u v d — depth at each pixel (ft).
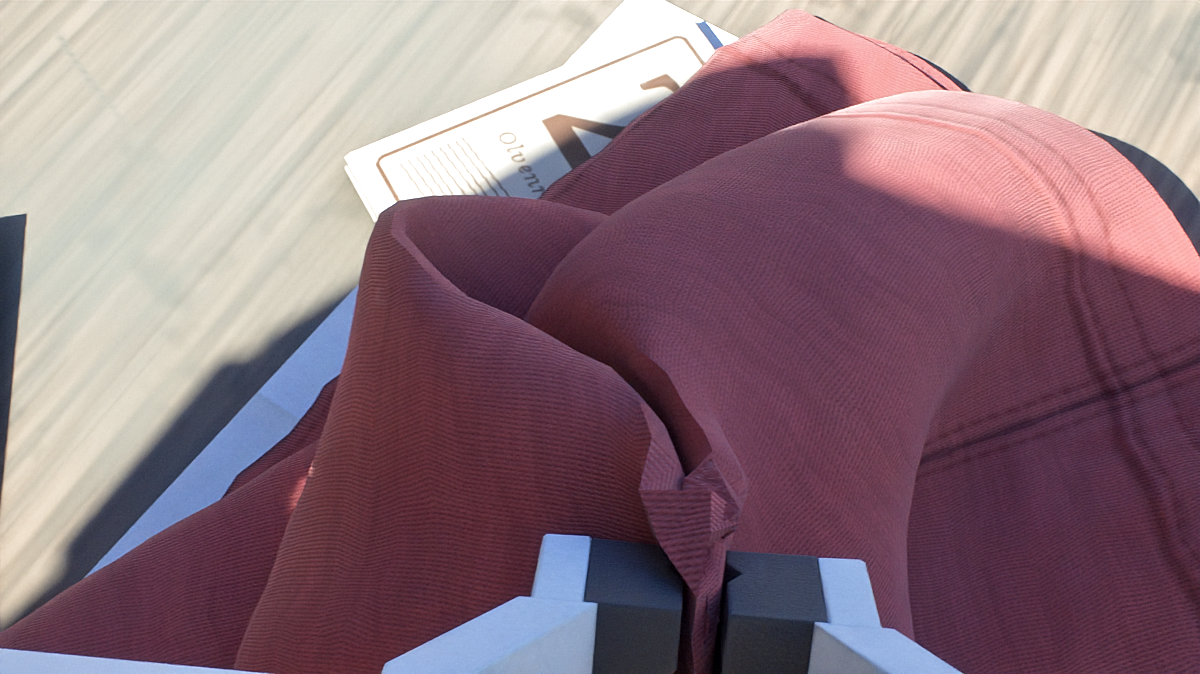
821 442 0.586
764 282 0.606
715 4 0.940
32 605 0.749
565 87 0.883
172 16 0.940
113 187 0.876
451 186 0.849
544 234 0.708
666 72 0.888
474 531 0.563
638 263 0.607
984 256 0.659
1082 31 0.926
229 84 0.912
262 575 0.678
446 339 0.573
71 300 0.838
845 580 0.511
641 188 0.826
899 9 0.936
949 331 0.636
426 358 0.577
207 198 0.871
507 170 0.854
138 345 0.823
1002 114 0.727
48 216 0.866
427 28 0.933
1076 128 0.737
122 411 0.803
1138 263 0.723
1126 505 0.663
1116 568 0.645
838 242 0.624
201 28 0.935
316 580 0.594
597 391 0.553
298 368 0.812
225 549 0.682
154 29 0.935
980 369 0.703
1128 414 0.701
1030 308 0.704
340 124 0.896
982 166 0.679
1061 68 0.912
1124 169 0.731
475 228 0.685
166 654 0.656
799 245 0.620
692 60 0.893
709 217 0.631
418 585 0.565
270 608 0.607
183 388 0.809
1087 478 0.681
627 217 0.645
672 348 0.569
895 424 0.605
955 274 0.642
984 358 0.701
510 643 0.450
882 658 0.459
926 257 0.635
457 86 0.910
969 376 0.700
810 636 0.485
